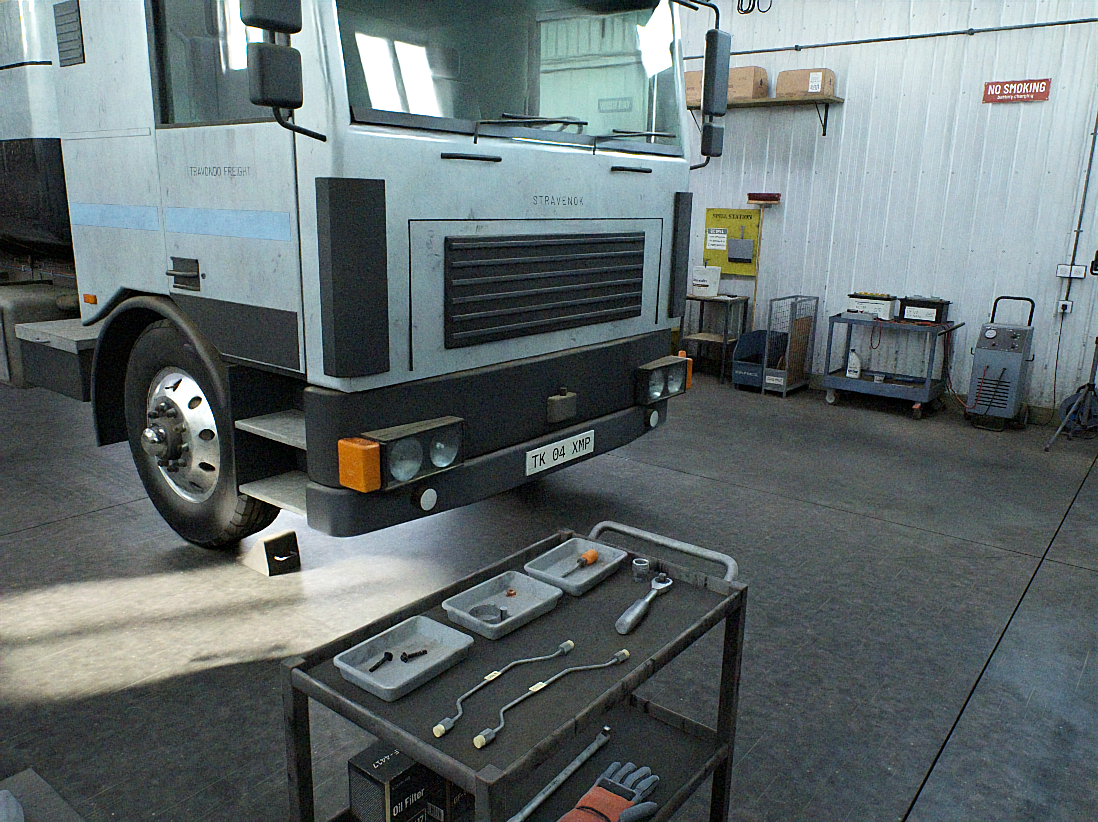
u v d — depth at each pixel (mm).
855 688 2986
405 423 3238
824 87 7020
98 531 4209
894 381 7074
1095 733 2759
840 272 7535
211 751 2572
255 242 3125
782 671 3084
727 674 1782
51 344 4569
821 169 7471
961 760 2609
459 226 3264
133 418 4174
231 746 2598
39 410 6477
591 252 3958
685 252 4646
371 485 3027
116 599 3514
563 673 1452
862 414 6926
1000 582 3861
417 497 3293
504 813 1171
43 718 2714
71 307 5123
